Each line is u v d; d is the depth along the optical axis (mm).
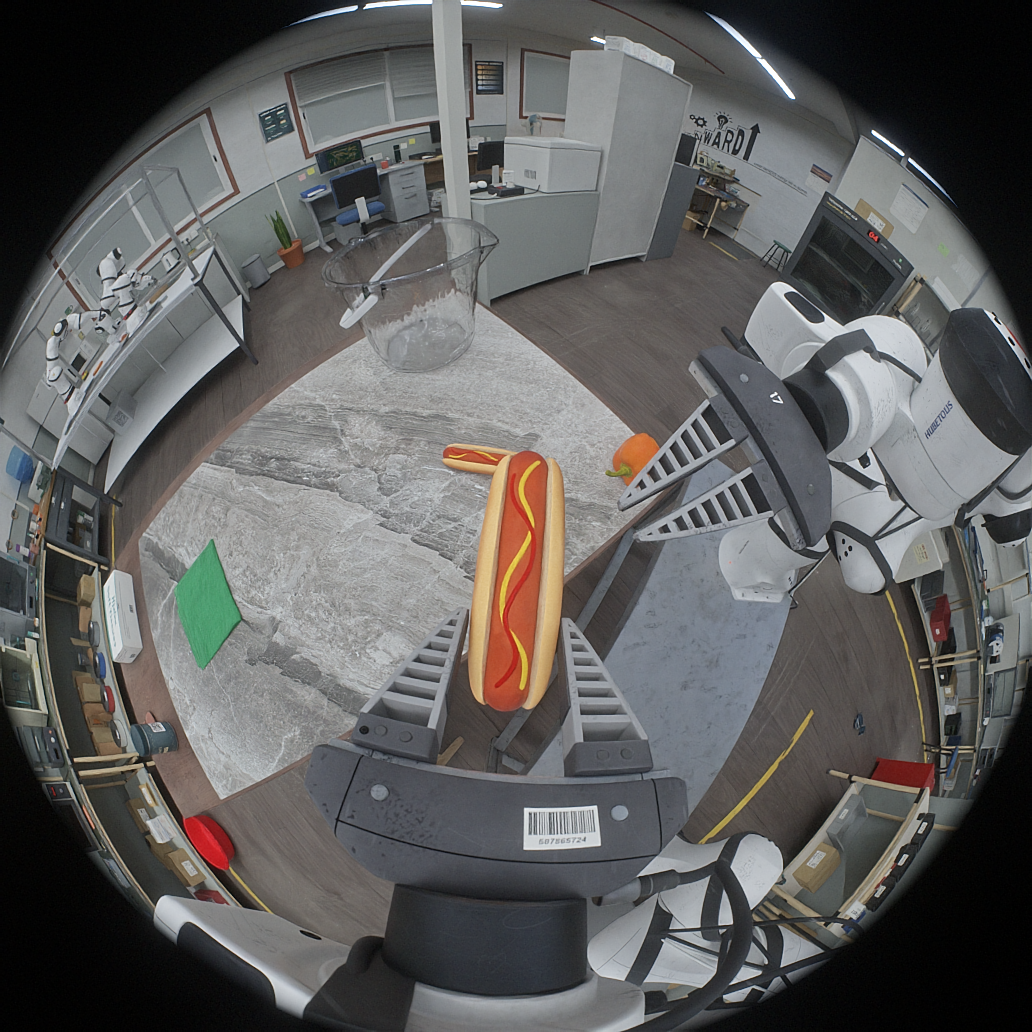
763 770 900
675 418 1499
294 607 463
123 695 822
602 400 607
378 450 562
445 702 116
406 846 55
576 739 98
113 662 887
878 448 136
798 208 1597
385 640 453
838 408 115
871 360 95
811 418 128
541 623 159
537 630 162
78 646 681
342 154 1433
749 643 539
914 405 87
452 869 50
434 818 65
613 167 1116
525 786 79
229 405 1556
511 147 1006
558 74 1216
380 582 483
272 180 1300
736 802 855
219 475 549
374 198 2199
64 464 902
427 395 605
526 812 70
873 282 676
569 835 62
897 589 1157
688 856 189
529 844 60
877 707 894
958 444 50
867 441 113
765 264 2516
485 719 1047
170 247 1021
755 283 2273
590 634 1158
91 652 706
